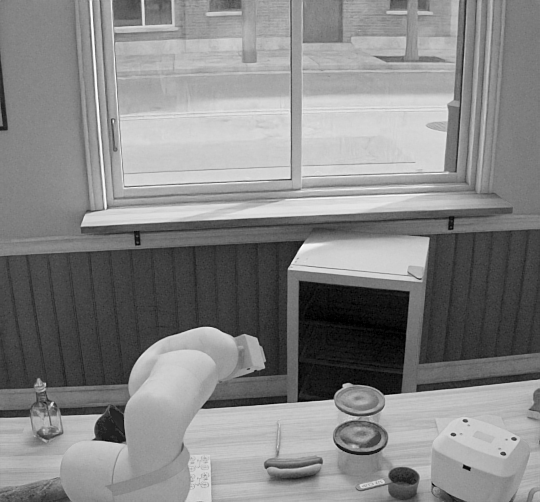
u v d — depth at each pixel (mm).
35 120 2779
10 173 2845
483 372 3442
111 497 865
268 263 3105
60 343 3141
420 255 2690
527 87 2948
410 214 2887
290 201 3004
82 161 2862
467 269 3224
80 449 889
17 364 3153
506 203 2963
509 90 2945
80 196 2914
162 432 837
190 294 3118
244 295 3148
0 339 3099
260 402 3303
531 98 2968
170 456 844
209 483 1475
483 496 1328
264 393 3342
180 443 859
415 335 2544
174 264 3060
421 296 2539
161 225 2790
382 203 2969
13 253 2957
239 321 3193
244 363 1146
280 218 2833
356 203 2972
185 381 911
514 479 1304
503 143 3030
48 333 3113
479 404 1756
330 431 1671
